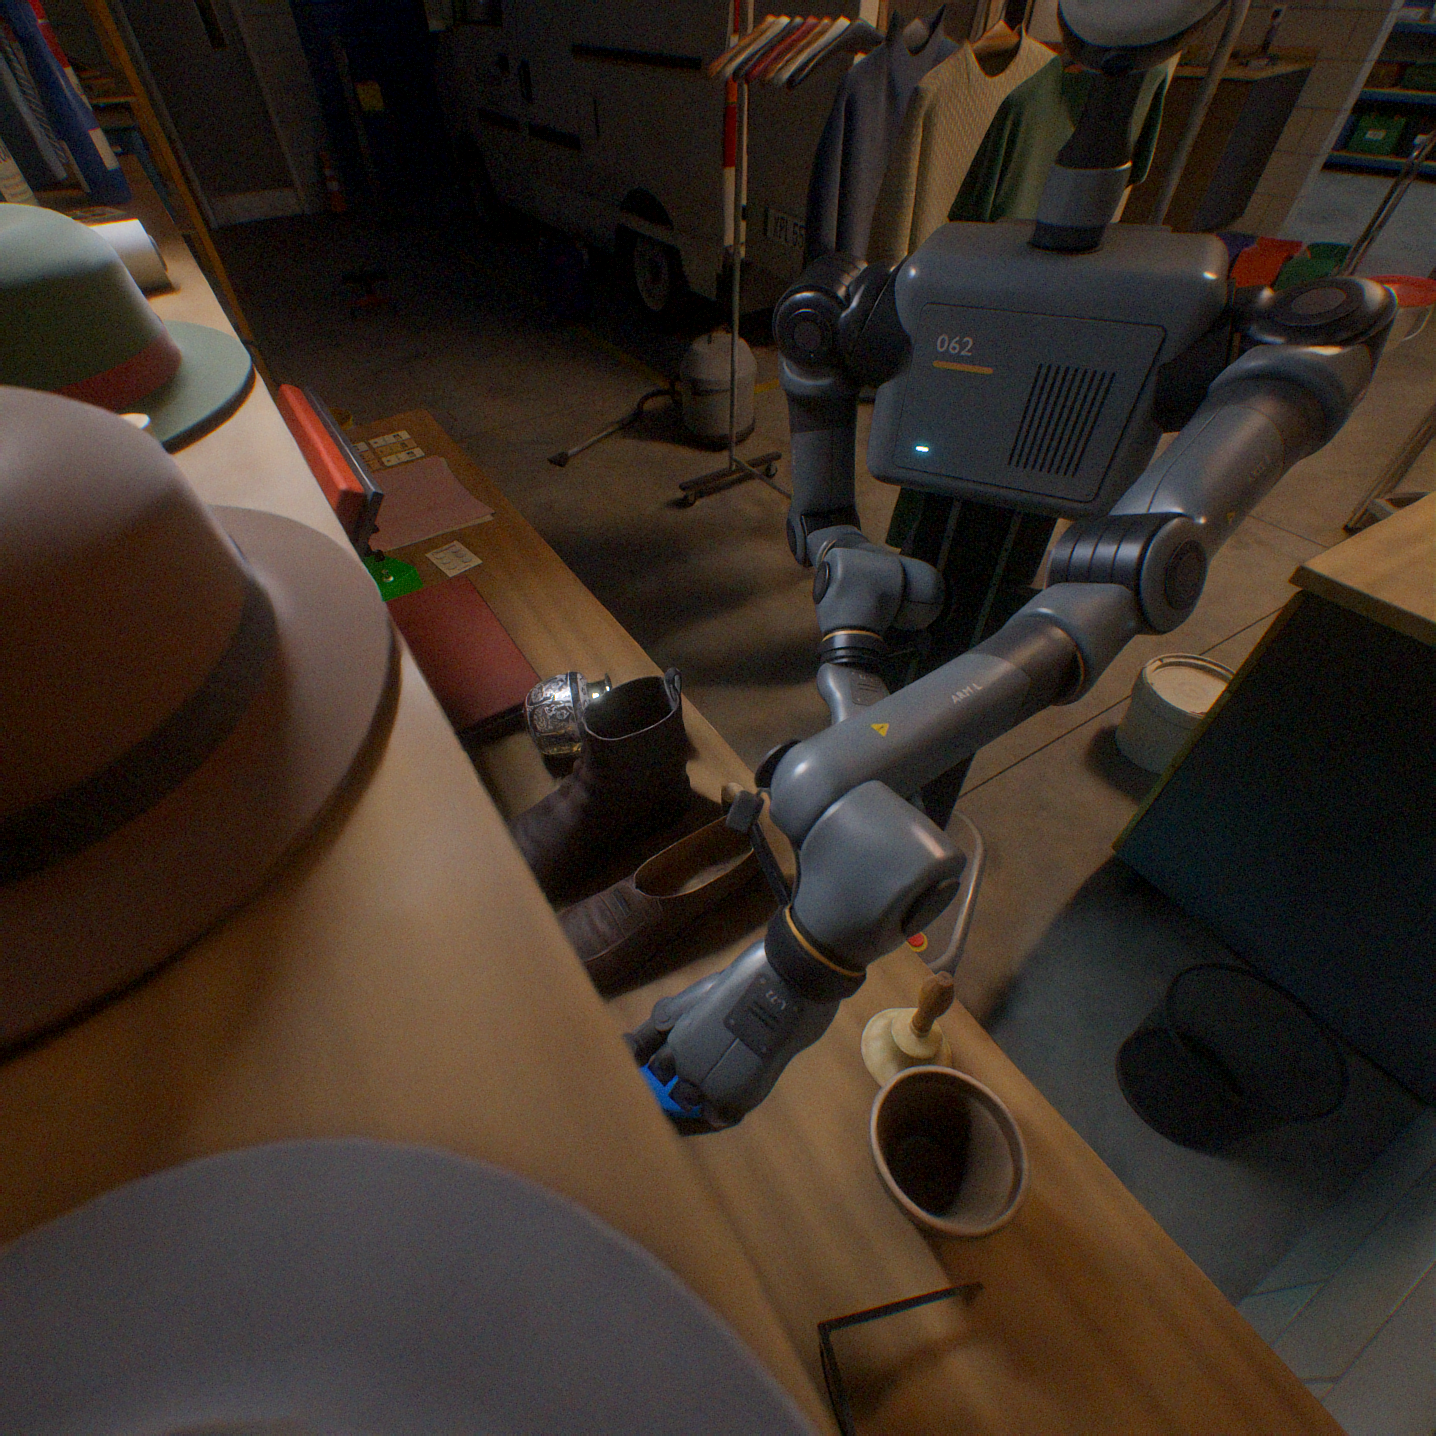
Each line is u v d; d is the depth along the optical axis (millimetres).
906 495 1932
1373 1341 871
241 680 267
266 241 6522
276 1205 167
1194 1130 1421
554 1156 179
